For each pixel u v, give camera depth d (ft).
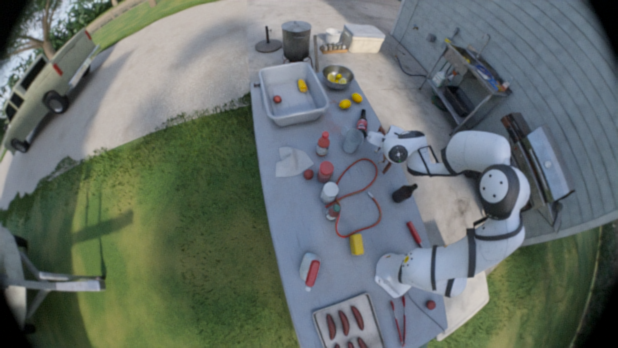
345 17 10.977
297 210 2.745
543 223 3.279
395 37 9.879
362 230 2.659
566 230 2.154
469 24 4.687
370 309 2.157
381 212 2.783
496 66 4.379
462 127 6.999
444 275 1.163
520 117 3.572
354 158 3.152
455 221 5.143
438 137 6.574
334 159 3.124
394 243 2.583
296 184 2.912
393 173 3.073
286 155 3.061
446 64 6.999
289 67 3.575
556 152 2.227
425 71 8.609
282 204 2.771
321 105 3.320
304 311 2.141
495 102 5.029
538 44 2.171
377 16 11.854
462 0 4.294
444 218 5.186
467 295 3.019
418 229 2.677
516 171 0.767
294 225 2.652
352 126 3.435
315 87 3.418
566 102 1.888
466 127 7.043
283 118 2.938
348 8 12.116
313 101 3.612
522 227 0.699
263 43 8.272
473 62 5.196
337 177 2.993
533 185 2.931
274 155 3.101
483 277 3.166
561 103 2.100
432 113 7.133
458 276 1.076
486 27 3.975
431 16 6.460
